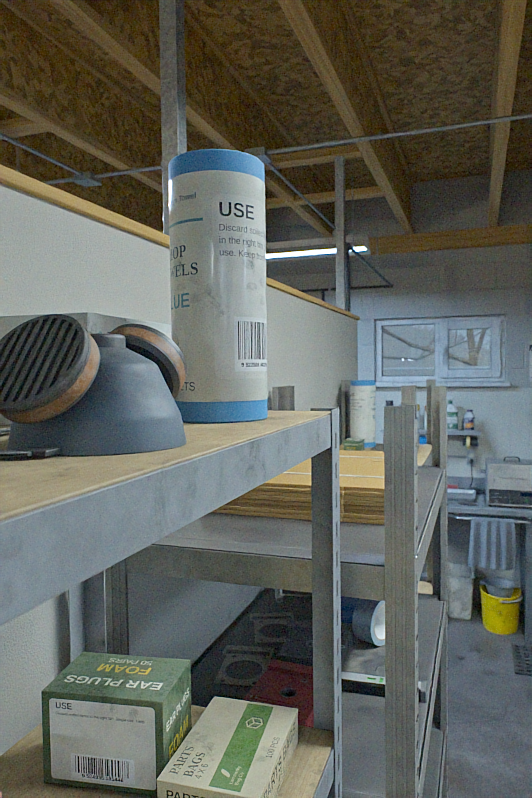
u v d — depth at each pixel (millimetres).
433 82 3080
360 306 4917
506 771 2753
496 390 4598
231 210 616
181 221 626
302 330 2143
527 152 4107
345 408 2705
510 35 1911
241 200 621
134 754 679
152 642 1157
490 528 3979
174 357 491
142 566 949
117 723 682
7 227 799
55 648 891
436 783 1435
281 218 5105
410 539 807
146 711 675
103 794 683
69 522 269
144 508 330
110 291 1024
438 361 4794
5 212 796
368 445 2506
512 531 3930
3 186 793
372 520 1047
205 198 613
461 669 3686
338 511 778
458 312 4665
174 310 642
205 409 623
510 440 4580
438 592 1676
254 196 633
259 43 2689
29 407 365
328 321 2515
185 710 746
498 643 4025
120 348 440
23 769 728
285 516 1096
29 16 2413
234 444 458
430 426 2586
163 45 1339
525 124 3631
